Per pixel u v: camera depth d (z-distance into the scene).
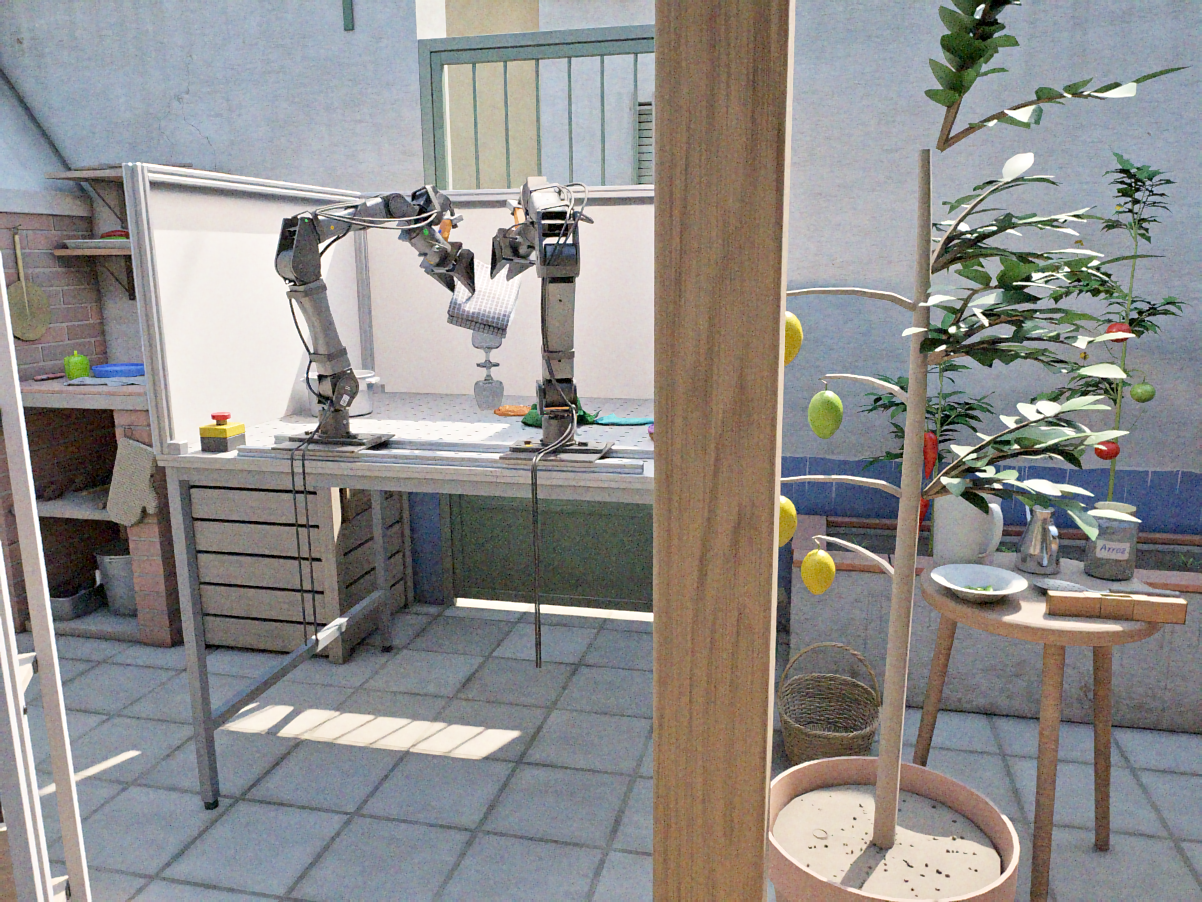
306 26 3.156
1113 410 2.829
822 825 1.574
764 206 0.639
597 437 2.161
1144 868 1.960
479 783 2.300
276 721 2.620
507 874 1.959
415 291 2.838
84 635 3.215
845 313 2.948
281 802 2.228
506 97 3.062
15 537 3.218
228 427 2.028
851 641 2.664
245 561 3.003
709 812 0.742
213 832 2.113
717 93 0.631
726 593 0.702
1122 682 2.517
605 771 2.349
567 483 1.815
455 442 2.017
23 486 1.108
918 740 2.056
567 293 1.789
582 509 3.293
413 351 2.880
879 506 3.047
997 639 2.569
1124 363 2.532
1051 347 2.832
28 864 0.975
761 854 0.741
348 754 2.441
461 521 3.413
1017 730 2.532
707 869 0.753
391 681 2.861
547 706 2.692
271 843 2.071
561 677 2.878
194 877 1.959
